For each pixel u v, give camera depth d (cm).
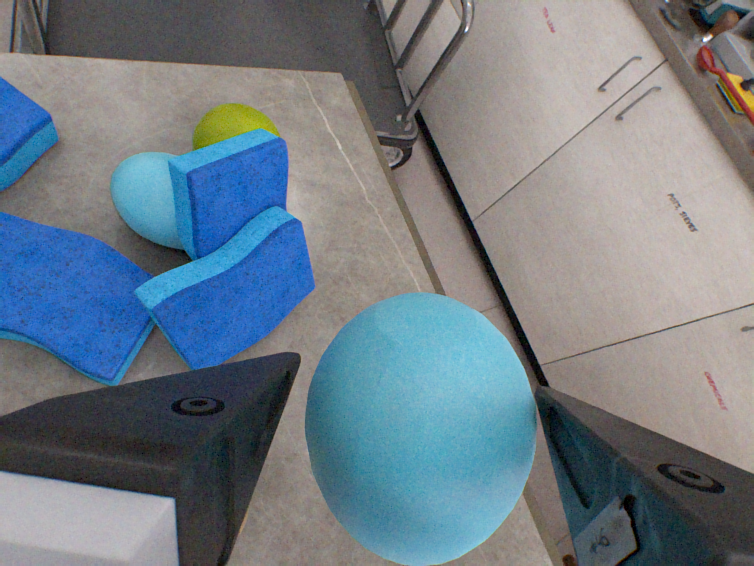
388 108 138.5
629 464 6.3
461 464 8.0
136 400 6.3
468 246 172.0
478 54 143.8
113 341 23.5
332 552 26.7
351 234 36.6
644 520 5.8
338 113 41.4
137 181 24.7
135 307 24.6
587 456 7.5
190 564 5.5
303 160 37.3
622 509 6.3
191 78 35.5
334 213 36.6
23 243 23.4
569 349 138.4
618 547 6.3
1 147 24.7
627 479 6.2
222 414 6.2
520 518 33.3
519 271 148.9
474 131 152.5
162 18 112.8
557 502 144.1
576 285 131.3
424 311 9.1
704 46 93.9
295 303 29.3
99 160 29.6
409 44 130.2
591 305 128.5
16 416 5.3
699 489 5.7
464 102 153.6
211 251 24.9
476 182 157.0
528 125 133.5
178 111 33.8
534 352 151.1
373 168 40.6
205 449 5.5
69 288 23.5
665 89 100.4
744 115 96.9
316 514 27.1
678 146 100.6
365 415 8.3
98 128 30.4
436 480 8.0
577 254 128.8
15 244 23.2
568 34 116.8
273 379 8.5
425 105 171.2
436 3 118.2
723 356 102.1
